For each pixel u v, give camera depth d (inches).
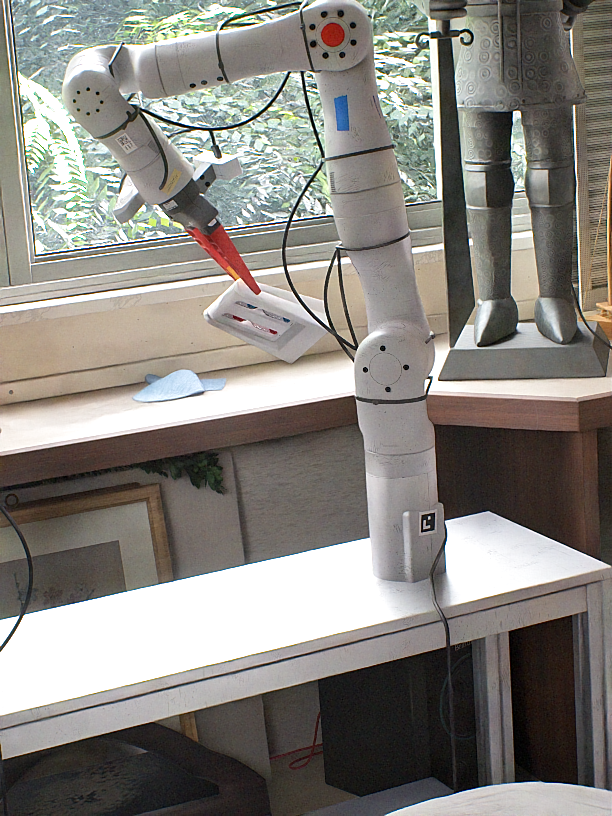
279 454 127.15
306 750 131.64
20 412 116.57
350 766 123.69
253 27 96.76
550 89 114.03
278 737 131.24
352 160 98.25
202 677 92.83
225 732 125.28
